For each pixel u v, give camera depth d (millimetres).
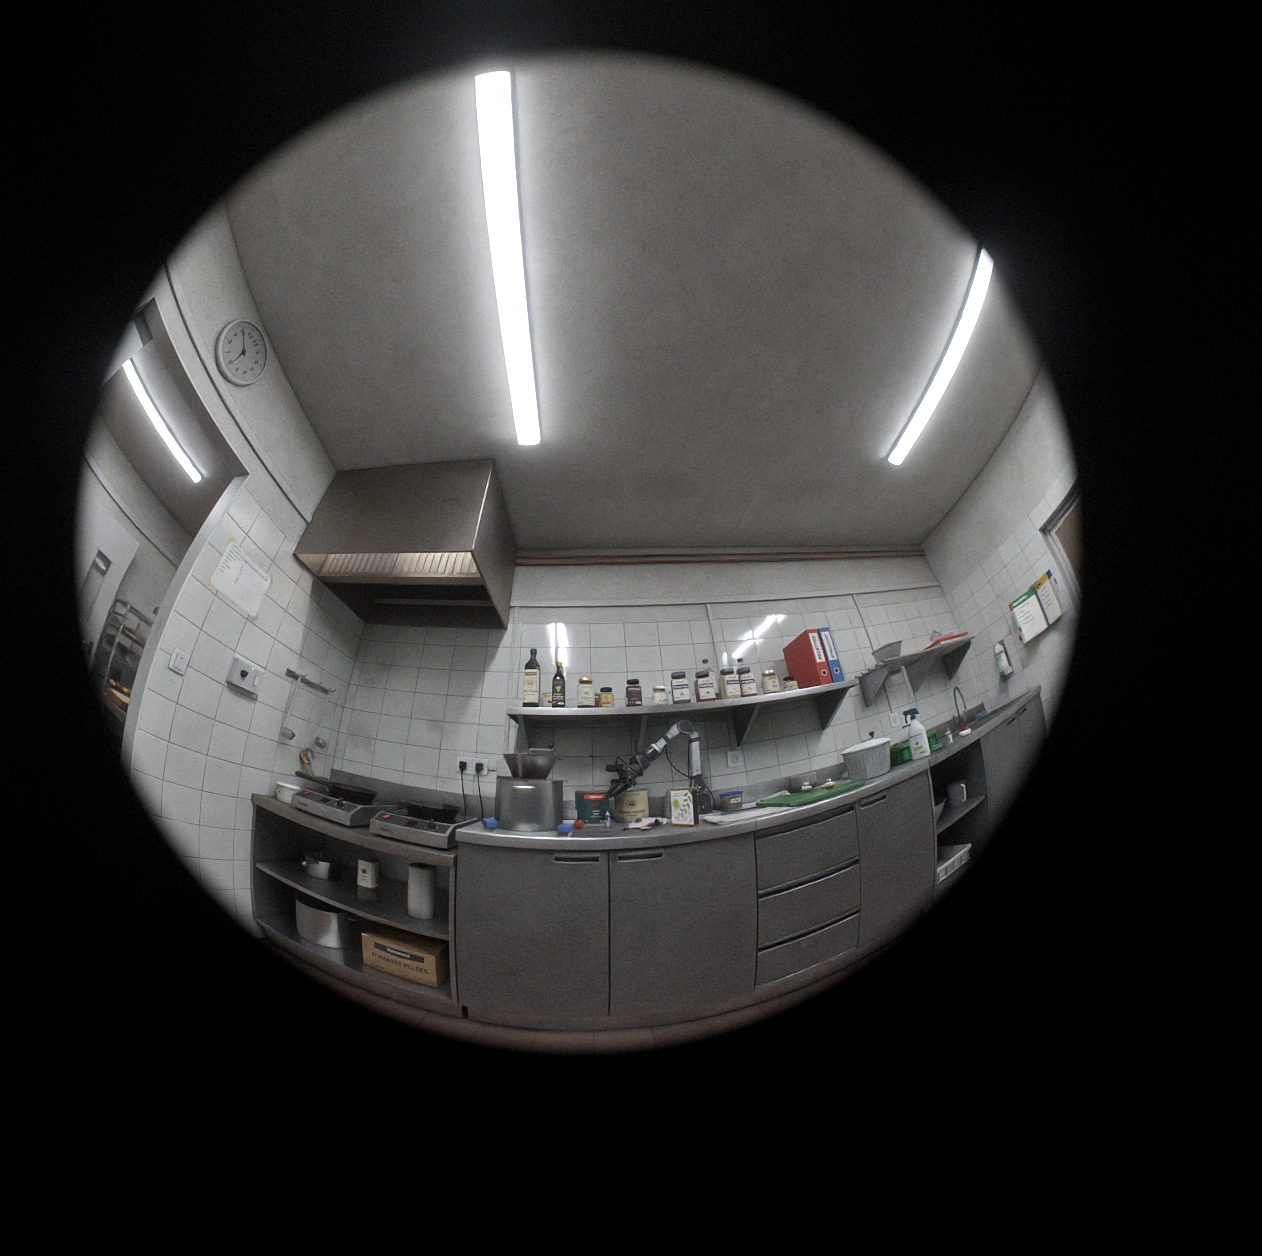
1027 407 1003
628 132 615
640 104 520
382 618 2069
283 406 1272
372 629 2039
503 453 1741
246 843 742
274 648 1247
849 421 1488
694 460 1775
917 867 646
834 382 1324
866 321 1046
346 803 1038
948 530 1999
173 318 529
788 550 2364
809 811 917
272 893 712
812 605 2085
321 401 1396
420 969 624
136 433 1197
